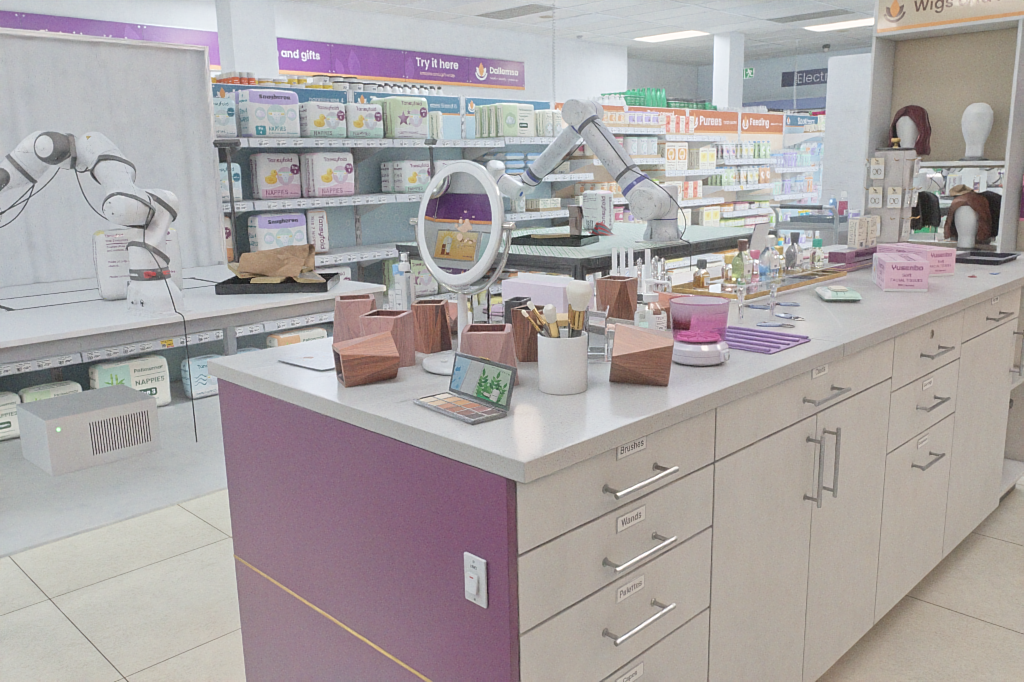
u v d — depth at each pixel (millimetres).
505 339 1408
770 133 8621
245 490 1677
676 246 4265
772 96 17197
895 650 2252
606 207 5150
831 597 1959
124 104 3632
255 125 4257
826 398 1714
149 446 3249
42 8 8424
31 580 2739
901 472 2184
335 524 1449
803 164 8444
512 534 1138
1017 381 3029
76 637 2397
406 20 11544
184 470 3045
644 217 4171
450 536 1222
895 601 2282
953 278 2616
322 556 1499
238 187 4233
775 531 1706
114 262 2926
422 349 1722
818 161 9404
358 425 1345
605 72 14629
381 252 4879
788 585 1783
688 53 16110
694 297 1636
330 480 1437
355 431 1357
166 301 2634
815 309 2129
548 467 1117
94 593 2646
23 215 3405
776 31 13561
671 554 1434
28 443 3149
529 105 5610
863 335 1809
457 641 1251
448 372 1524
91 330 2447
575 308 1363
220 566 2809
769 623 1742
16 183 2727
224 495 3422
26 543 2469
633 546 1349
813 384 1742
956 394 2429
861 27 13292
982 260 2914
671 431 1384
